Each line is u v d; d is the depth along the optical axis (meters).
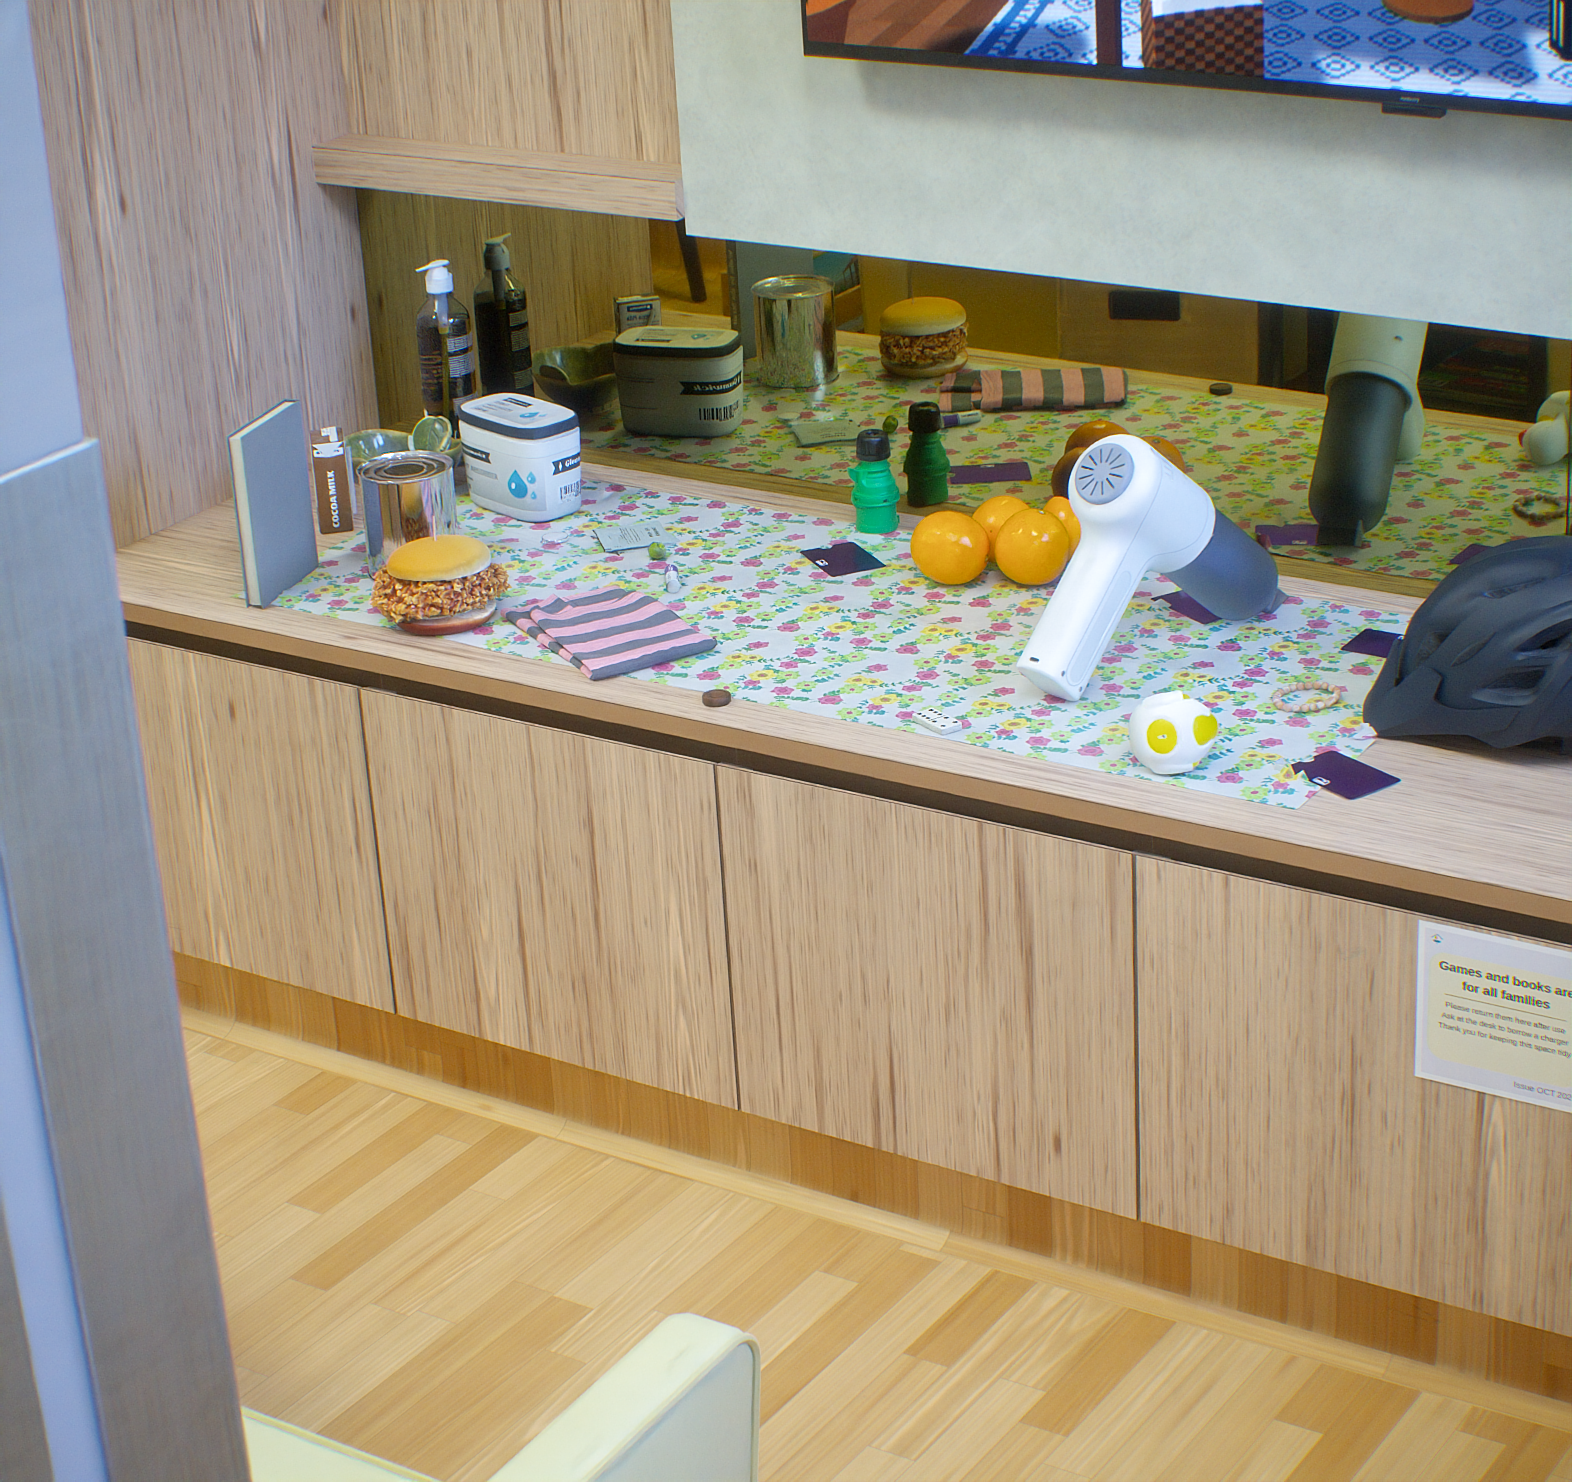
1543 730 2.897
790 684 3.207
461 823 3.379
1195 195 3.243
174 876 3.662
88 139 3.540
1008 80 3.312
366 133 3.877
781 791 3.125
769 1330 3.142
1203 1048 2.959
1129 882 2.938
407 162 3.769
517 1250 3.300
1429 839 2.810
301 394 3.905
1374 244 3.154
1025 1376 3.046
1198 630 3.277
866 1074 3.195
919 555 3.405
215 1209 3.403
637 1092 3.444
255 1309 3.223
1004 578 3.441
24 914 0.846
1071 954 3.004
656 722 3.175
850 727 3.105
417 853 3.431
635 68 3.627
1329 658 3.191
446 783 3.370
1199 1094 2.980
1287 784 2.923
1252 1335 3.080
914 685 3.188
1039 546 3.370
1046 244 3.358
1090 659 3.109
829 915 3.148
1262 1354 3.054
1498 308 3.106
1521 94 2.946
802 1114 3.261
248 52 3.723
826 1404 3.023
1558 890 2.706
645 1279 3.237
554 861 3.324
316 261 3.885
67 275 3.551
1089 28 3.166
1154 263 3.296
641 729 3.244
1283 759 2.958
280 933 3.596
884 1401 3.022
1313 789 2.913
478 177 3.719
